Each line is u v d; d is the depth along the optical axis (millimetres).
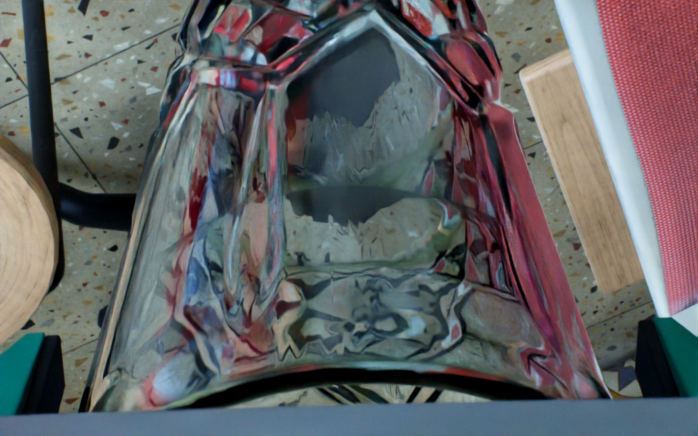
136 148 1762
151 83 1695
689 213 547
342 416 129
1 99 1668
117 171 1783
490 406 130
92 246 1866
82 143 1739
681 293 582
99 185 1793
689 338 192
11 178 1112
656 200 538
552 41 1778
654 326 197
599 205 1494
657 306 593
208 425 128
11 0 1576
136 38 1645
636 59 485
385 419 128
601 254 1551
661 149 519
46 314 1939
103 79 1677
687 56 489
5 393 182
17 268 1182
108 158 1765
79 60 1651
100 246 1869
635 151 518
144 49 1658
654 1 468
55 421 129
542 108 1377
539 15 1744
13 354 191
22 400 182
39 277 1194
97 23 1620
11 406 179
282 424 128
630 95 496
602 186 1474
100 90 1688
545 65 1347
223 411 130
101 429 128
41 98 1381
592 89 493
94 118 1716
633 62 486
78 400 2081
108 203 1689
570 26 472
